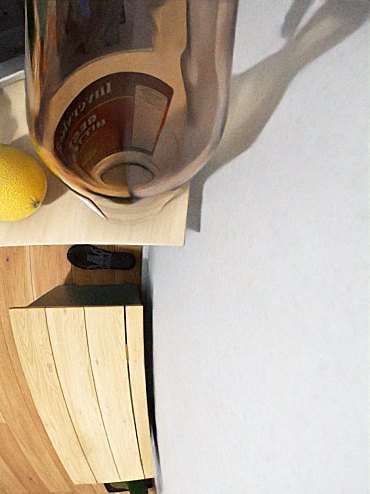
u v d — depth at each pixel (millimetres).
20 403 1009
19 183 107
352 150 64
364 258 68
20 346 545
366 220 65
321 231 86
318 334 91
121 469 830
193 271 265
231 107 152
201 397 250
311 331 95
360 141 60
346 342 77
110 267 900
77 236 176
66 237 173
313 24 57
